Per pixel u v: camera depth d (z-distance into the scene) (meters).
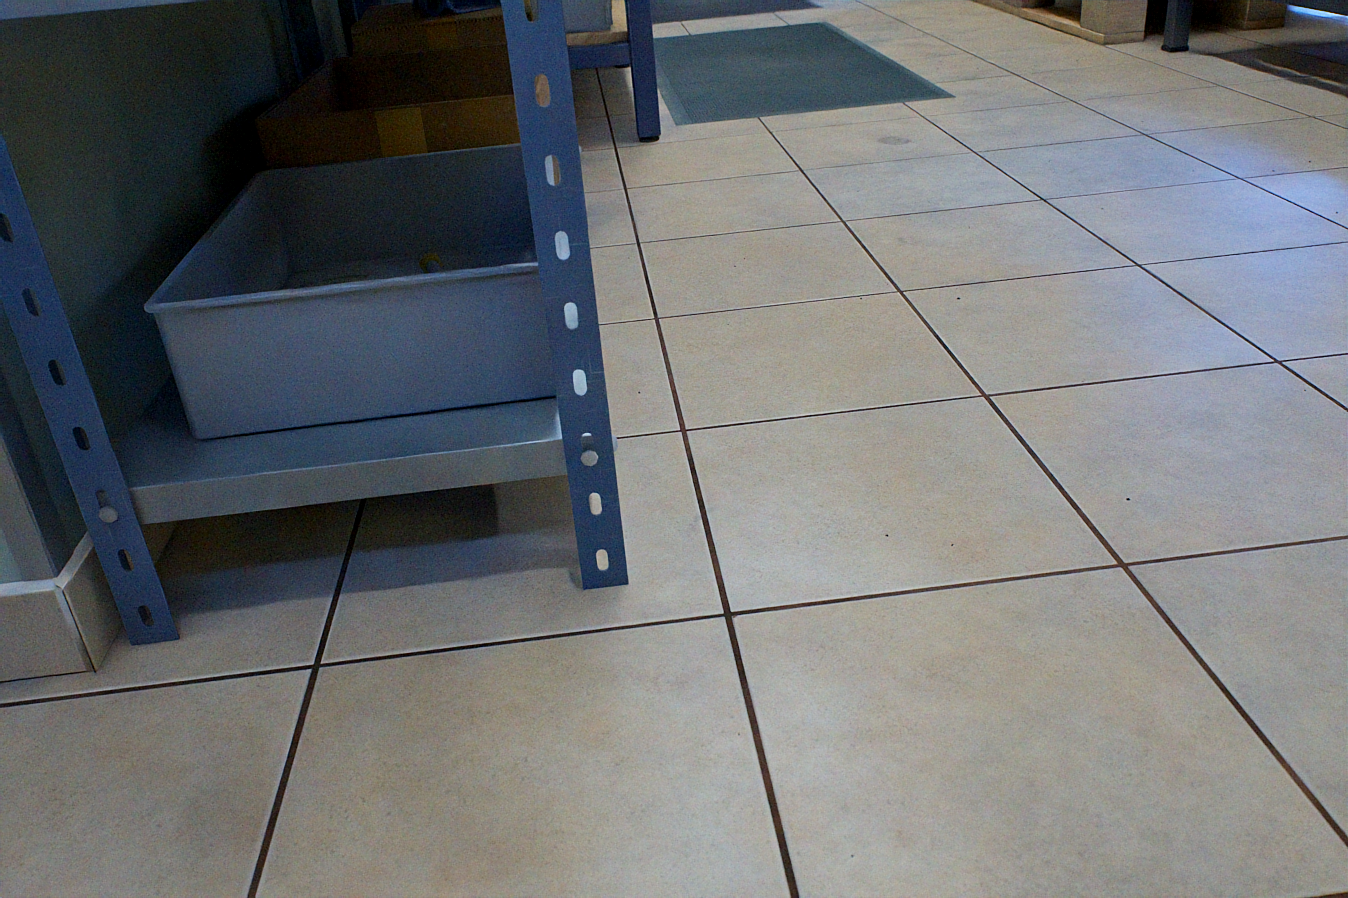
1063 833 0.624
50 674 0.823
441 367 0.847
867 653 0.774
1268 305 1.243
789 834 0.640
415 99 1.558
